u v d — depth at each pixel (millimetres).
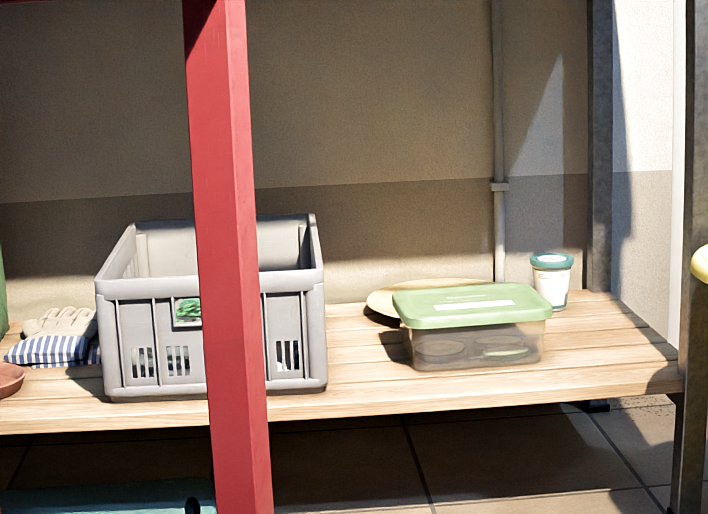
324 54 1878
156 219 1919
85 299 1941
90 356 1673
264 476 930
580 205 1975
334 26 1868
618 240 1996
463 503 1663
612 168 1895
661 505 1618
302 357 1489
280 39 1866
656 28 1913
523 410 2023
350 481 1756
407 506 1661
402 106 1909
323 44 1874
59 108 1861
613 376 1523
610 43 1844
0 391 1504
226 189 856
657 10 1905
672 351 1614
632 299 2024
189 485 1691
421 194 1947
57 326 1765
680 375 1513
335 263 1963
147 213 1915
